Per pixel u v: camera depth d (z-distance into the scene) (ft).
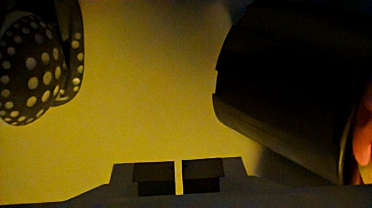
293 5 1.437
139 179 0.546
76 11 1.807
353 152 1.372
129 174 0.557
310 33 1.350
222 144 1.784
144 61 1.806
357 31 1.323
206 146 1.804
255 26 1.404
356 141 1.246
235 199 0.414
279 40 1.366
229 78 1.409
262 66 1.366
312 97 1.306
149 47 1.788
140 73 1.821
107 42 1.834
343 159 1.282
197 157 1.825
